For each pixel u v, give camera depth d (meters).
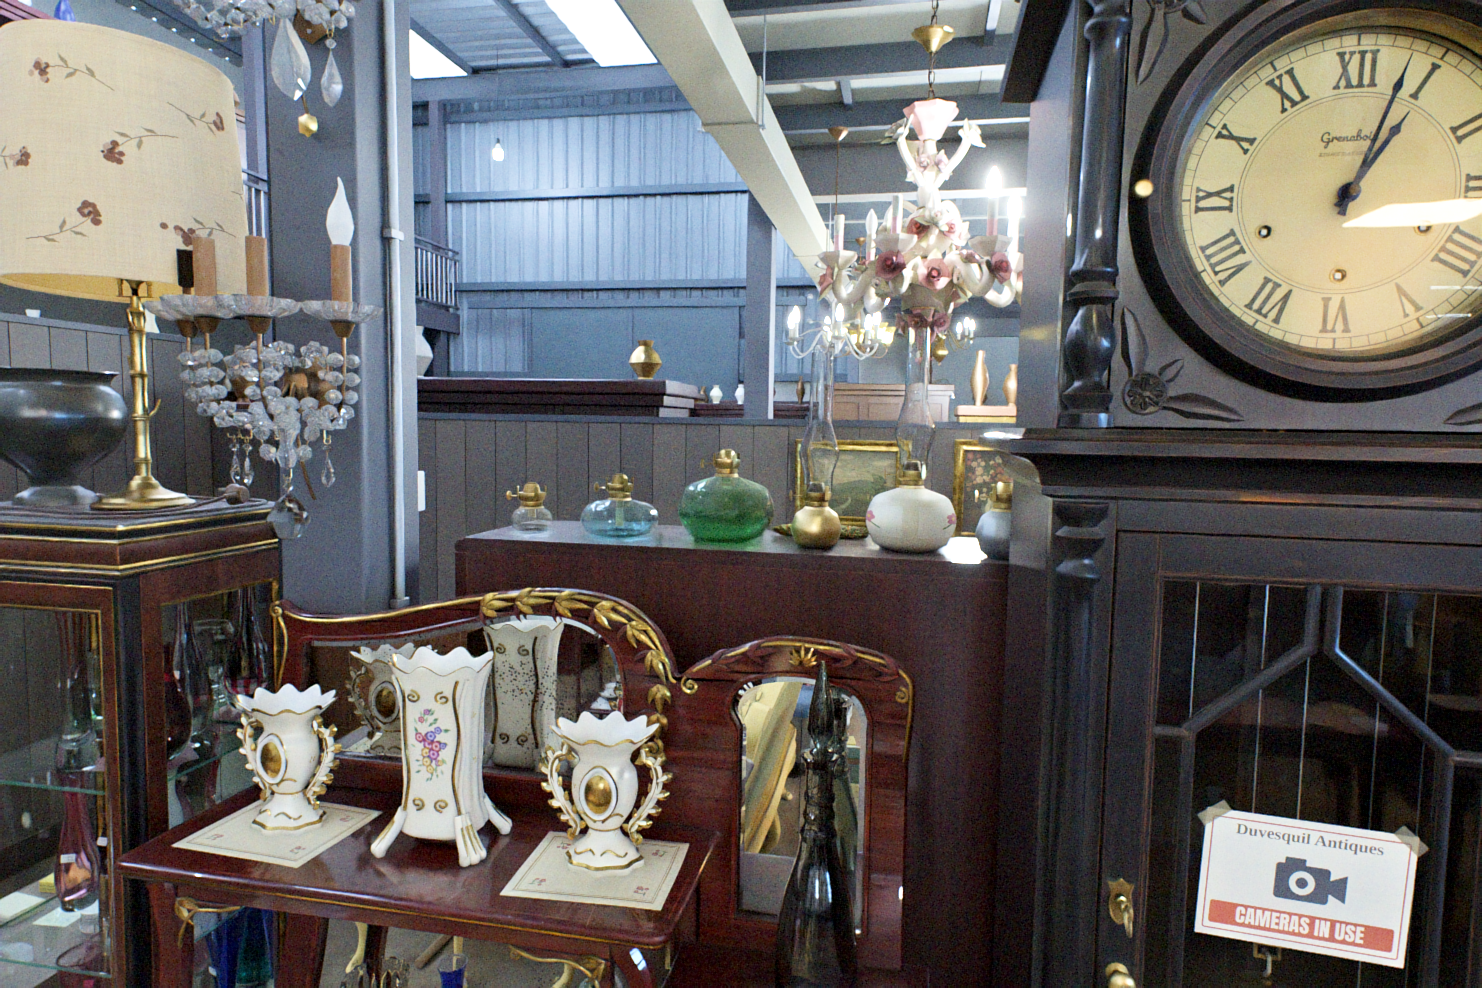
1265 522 0.746
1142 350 0.750
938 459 3.461
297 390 1.244
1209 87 0.719
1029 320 0.992
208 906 1.009
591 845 1.010
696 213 12.543
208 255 1.131
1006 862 1.038
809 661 1.060
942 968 1.358
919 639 1.325
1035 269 0.956
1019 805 0.936
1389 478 0.709
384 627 1.186
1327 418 0.730
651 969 0.912
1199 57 0.714
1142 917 0.796
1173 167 0.729
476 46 11.943
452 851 1.048
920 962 1.364
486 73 12.534
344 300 1.157
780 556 1.359
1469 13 0.683
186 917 1.012
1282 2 0.698
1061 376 0.771
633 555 1.410
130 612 1.160
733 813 1.099
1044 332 0.869
